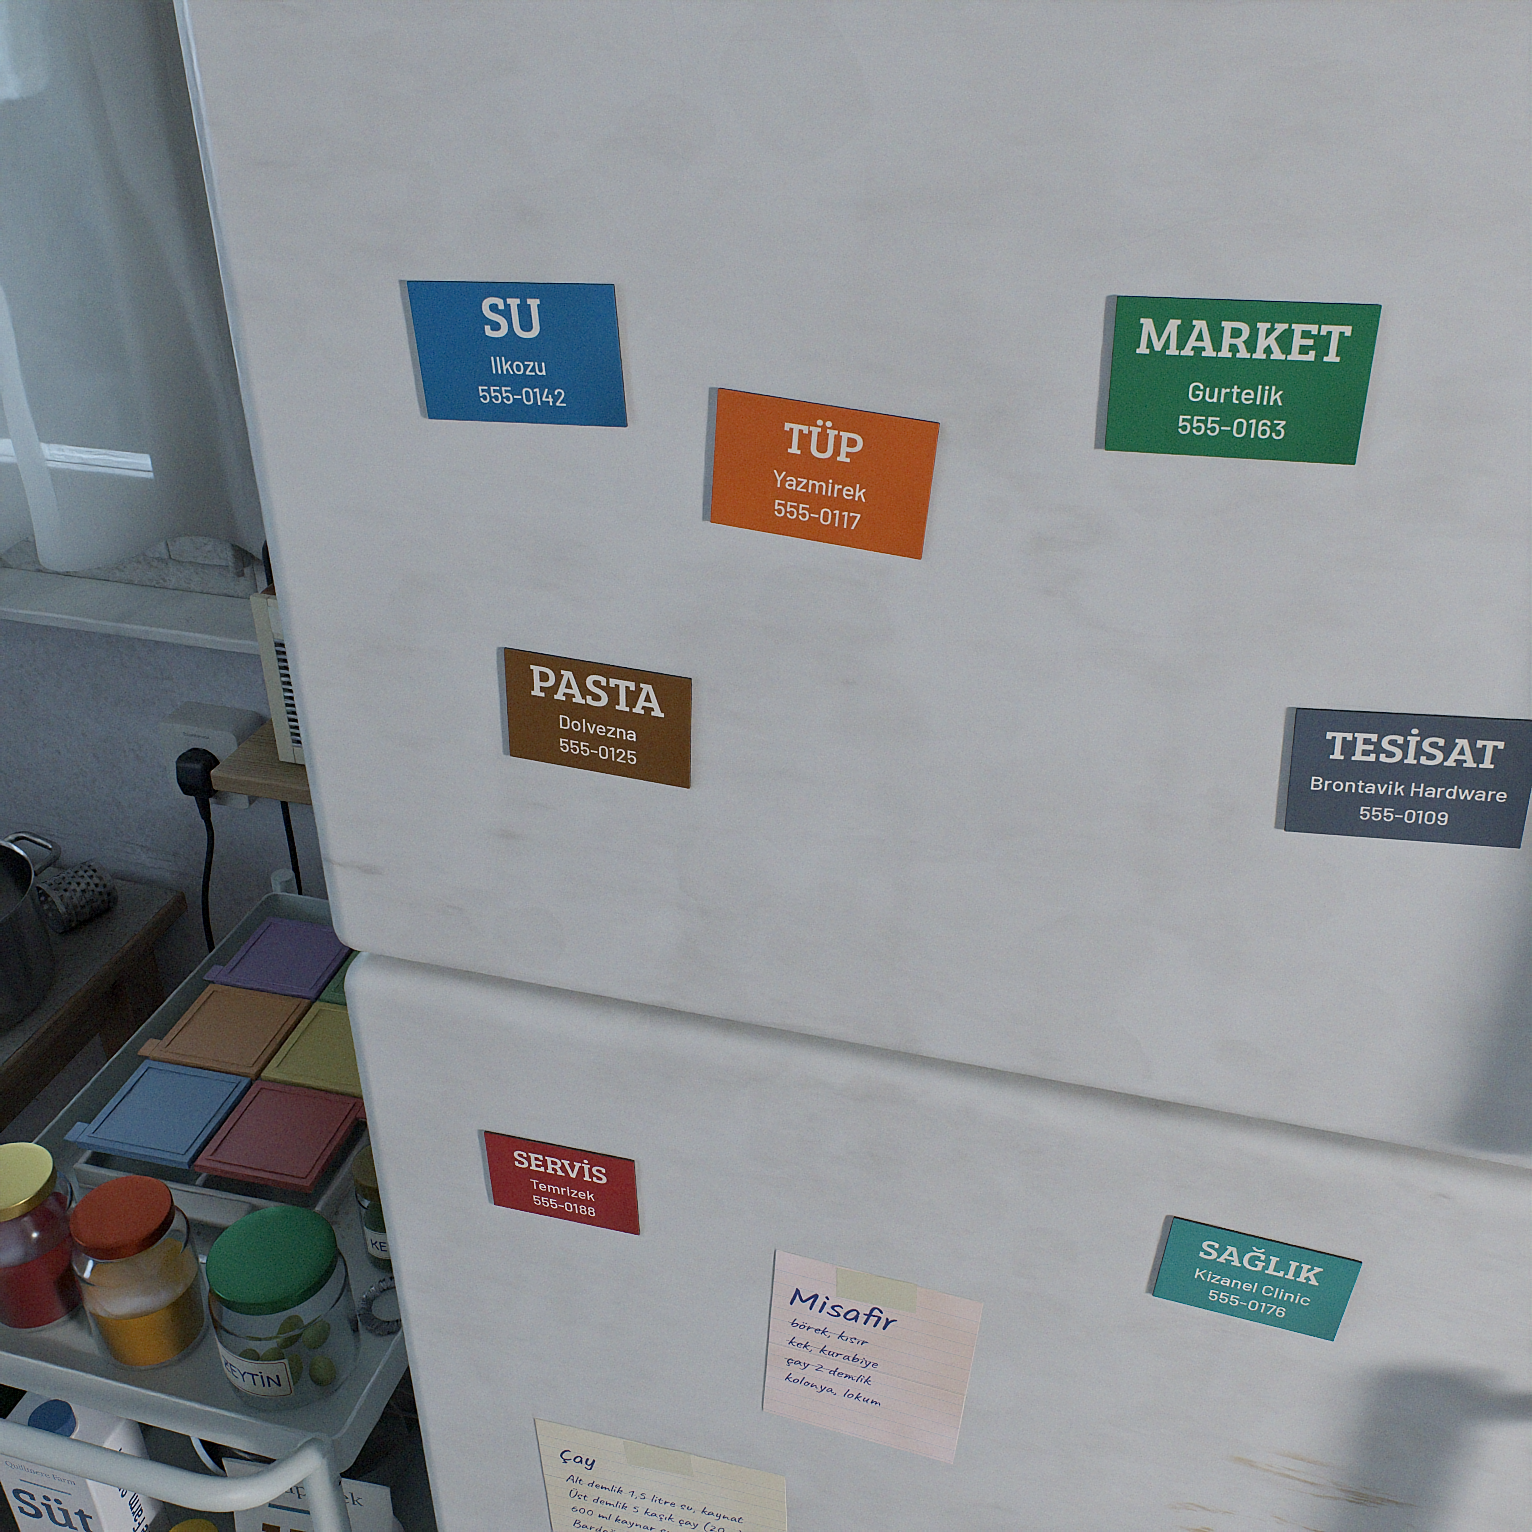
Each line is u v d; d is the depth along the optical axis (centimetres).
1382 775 48.8
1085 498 47.2
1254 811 50.9
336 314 51.0
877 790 54.4
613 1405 76.4
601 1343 74.2
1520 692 46.5
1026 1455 69.8
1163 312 43.7
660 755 56.0
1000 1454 70.3
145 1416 101.6
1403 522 45.0
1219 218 42.3
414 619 56.2
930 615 50.5
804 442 48.6
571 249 47.7
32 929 140.5
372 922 64.4
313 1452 94.3
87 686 150.9
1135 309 43.9
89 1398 102.4
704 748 55.6
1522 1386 59.9
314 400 52.8
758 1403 73.2
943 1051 59.6
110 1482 88.5
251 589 143.5
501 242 48.2
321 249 50.0
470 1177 70.8
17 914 137.8
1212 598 47.7
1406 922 51.3
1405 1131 55.5
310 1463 93.6
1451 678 46.9
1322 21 39.4
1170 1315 63.1
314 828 152.1
